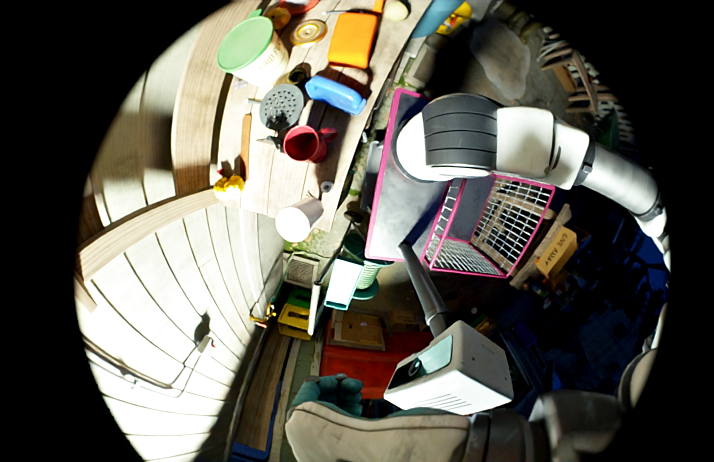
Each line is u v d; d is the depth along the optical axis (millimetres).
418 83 549
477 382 81
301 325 1355
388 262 897
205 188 258
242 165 274
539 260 641
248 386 823
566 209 414
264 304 1128
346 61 139
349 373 1570
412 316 2070
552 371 2157
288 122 214
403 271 1649
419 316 2173
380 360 1859
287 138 209
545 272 586
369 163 857
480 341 119
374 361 1828
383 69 171
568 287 1630
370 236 442
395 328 2090
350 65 153
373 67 167
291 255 1340
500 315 2792
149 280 140
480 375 83
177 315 253
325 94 190
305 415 50
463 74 456
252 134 233
